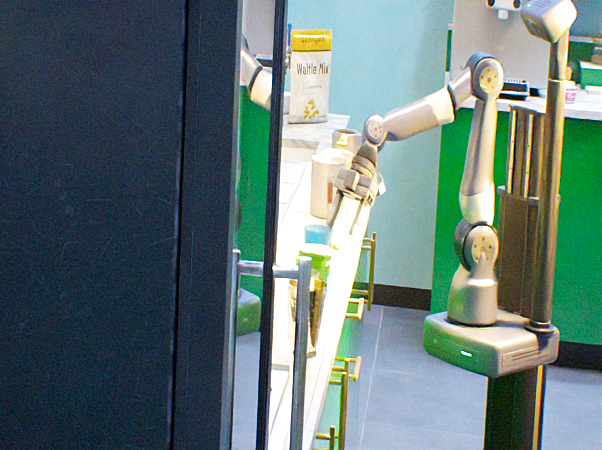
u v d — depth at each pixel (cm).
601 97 719.9
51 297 204.1
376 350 713.0
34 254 203.5
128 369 204.4
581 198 694.0
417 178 767.0
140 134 199.8
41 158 201.6
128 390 204.8
